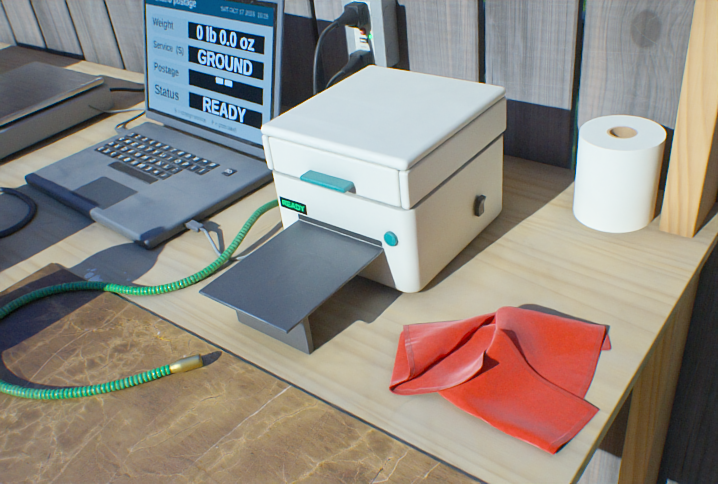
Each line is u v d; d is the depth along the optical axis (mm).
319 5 1062
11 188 1052
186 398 647
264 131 742
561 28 850
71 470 590
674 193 765
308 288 676
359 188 697
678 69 791
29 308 788
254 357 688
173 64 1082
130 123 1217
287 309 652
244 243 862
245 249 850
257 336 714
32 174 1043
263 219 905
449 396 608
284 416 617
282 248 738
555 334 661
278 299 666
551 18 851
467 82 785
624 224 796
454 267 778
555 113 913
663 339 873
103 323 752
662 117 830
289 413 619
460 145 717
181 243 876
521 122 951
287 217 795
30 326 760
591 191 793
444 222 736
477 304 722
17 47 1682
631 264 752
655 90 819
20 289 821
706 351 958
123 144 1101
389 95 776
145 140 1102
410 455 568
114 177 1008
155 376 665
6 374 699
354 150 676
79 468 591
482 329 676
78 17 1480
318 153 707
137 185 980
